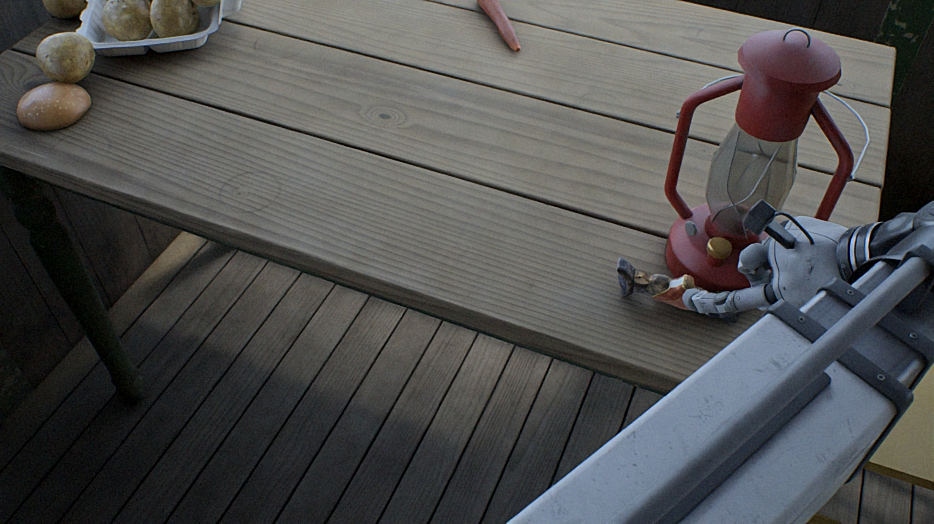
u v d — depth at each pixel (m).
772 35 0.718
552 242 0.928
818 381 0.458
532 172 1.012
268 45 1.207
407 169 1.014
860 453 0.447
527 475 1.535
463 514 1.481
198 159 1.026
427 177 1.004
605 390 1.667
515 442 1.596
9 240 1.485
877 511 1.485
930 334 0.507
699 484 0.414
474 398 1.653
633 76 1.155
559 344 0.834
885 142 1.057
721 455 0.399
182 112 1.093
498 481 1.541
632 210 0.966
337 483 1.522
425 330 1.772
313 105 1.105
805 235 0.669
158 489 1.511
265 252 0.939
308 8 1.280
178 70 1.162
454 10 1.277
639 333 0.839
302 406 1.638
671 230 0.898
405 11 1.274
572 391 1.665
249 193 0.983
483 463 1.552
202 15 1.234
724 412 0.447
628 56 1.190
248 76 1.152
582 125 1.077
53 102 1.062
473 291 0.877
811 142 1.055
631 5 1.291
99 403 1.639
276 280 1.870
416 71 1.161
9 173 1.157
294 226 0.944
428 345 1.756
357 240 0.929
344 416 1.622
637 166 1.021
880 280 0.536
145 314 1.799
